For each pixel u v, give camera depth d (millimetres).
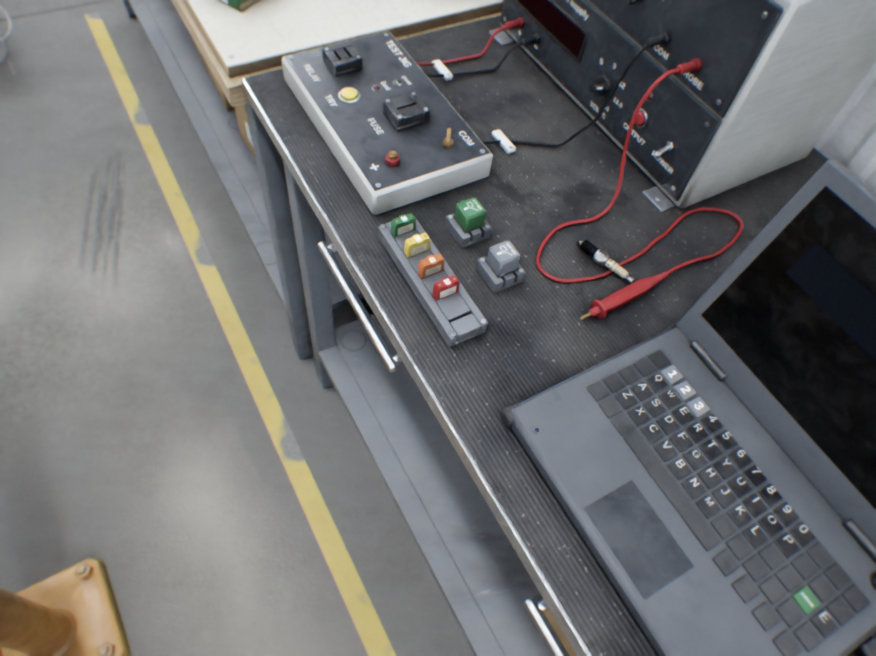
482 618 1196
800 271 588
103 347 1667
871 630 547
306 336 1607
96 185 1975
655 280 760
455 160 806
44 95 2181
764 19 638
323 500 1493
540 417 631
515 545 604
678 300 763
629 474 606
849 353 567
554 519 603
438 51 1000
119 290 1769
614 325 735
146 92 2234
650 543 570
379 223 791
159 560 1390
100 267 1806
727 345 661
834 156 956
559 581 572
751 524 588
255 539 1432
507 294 746
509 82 972
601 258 769
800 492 610
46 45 2330
